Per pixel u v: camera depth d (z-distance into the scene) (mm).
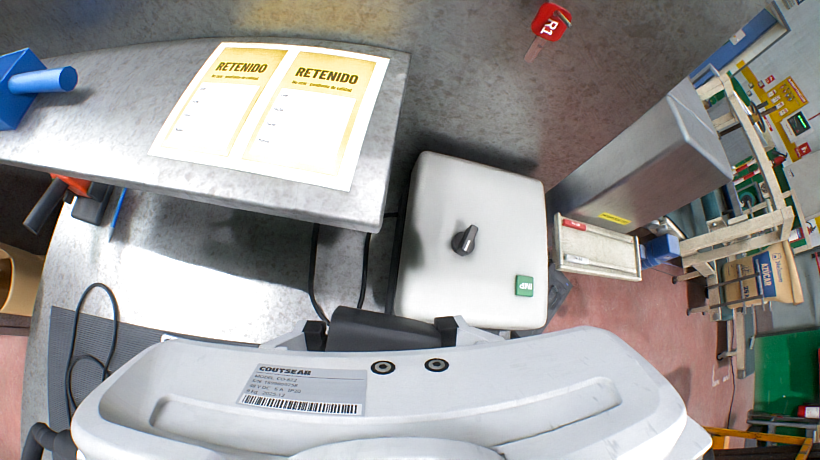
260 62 190
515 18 175
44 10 91
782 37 1278
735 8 88
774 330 1703
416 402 76
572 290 1468
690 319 1658
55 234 296
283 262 408
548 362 91
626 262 703
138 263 344
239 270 389
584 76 211
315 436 62
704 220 1533
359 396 77
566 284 1207
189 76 175
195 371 76
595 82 213
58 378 224
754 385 1709
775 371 1490
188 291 358
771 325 1763
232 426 59
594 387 76
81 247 312
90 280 304
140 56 171
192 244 380
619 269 677
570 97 239
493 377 86
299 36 207
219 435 54
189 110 165
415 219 310
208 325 351
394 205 472
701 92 886
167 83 169
